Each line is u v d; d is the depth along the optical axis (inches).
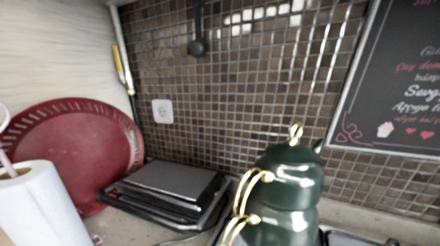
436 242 15.15
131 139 26.10
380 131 14.18
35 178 10.66
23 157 16.25
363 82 13.42
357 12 12.21
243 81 17.77
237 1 15.19
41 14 15.70
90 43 19.63
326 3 12.73
